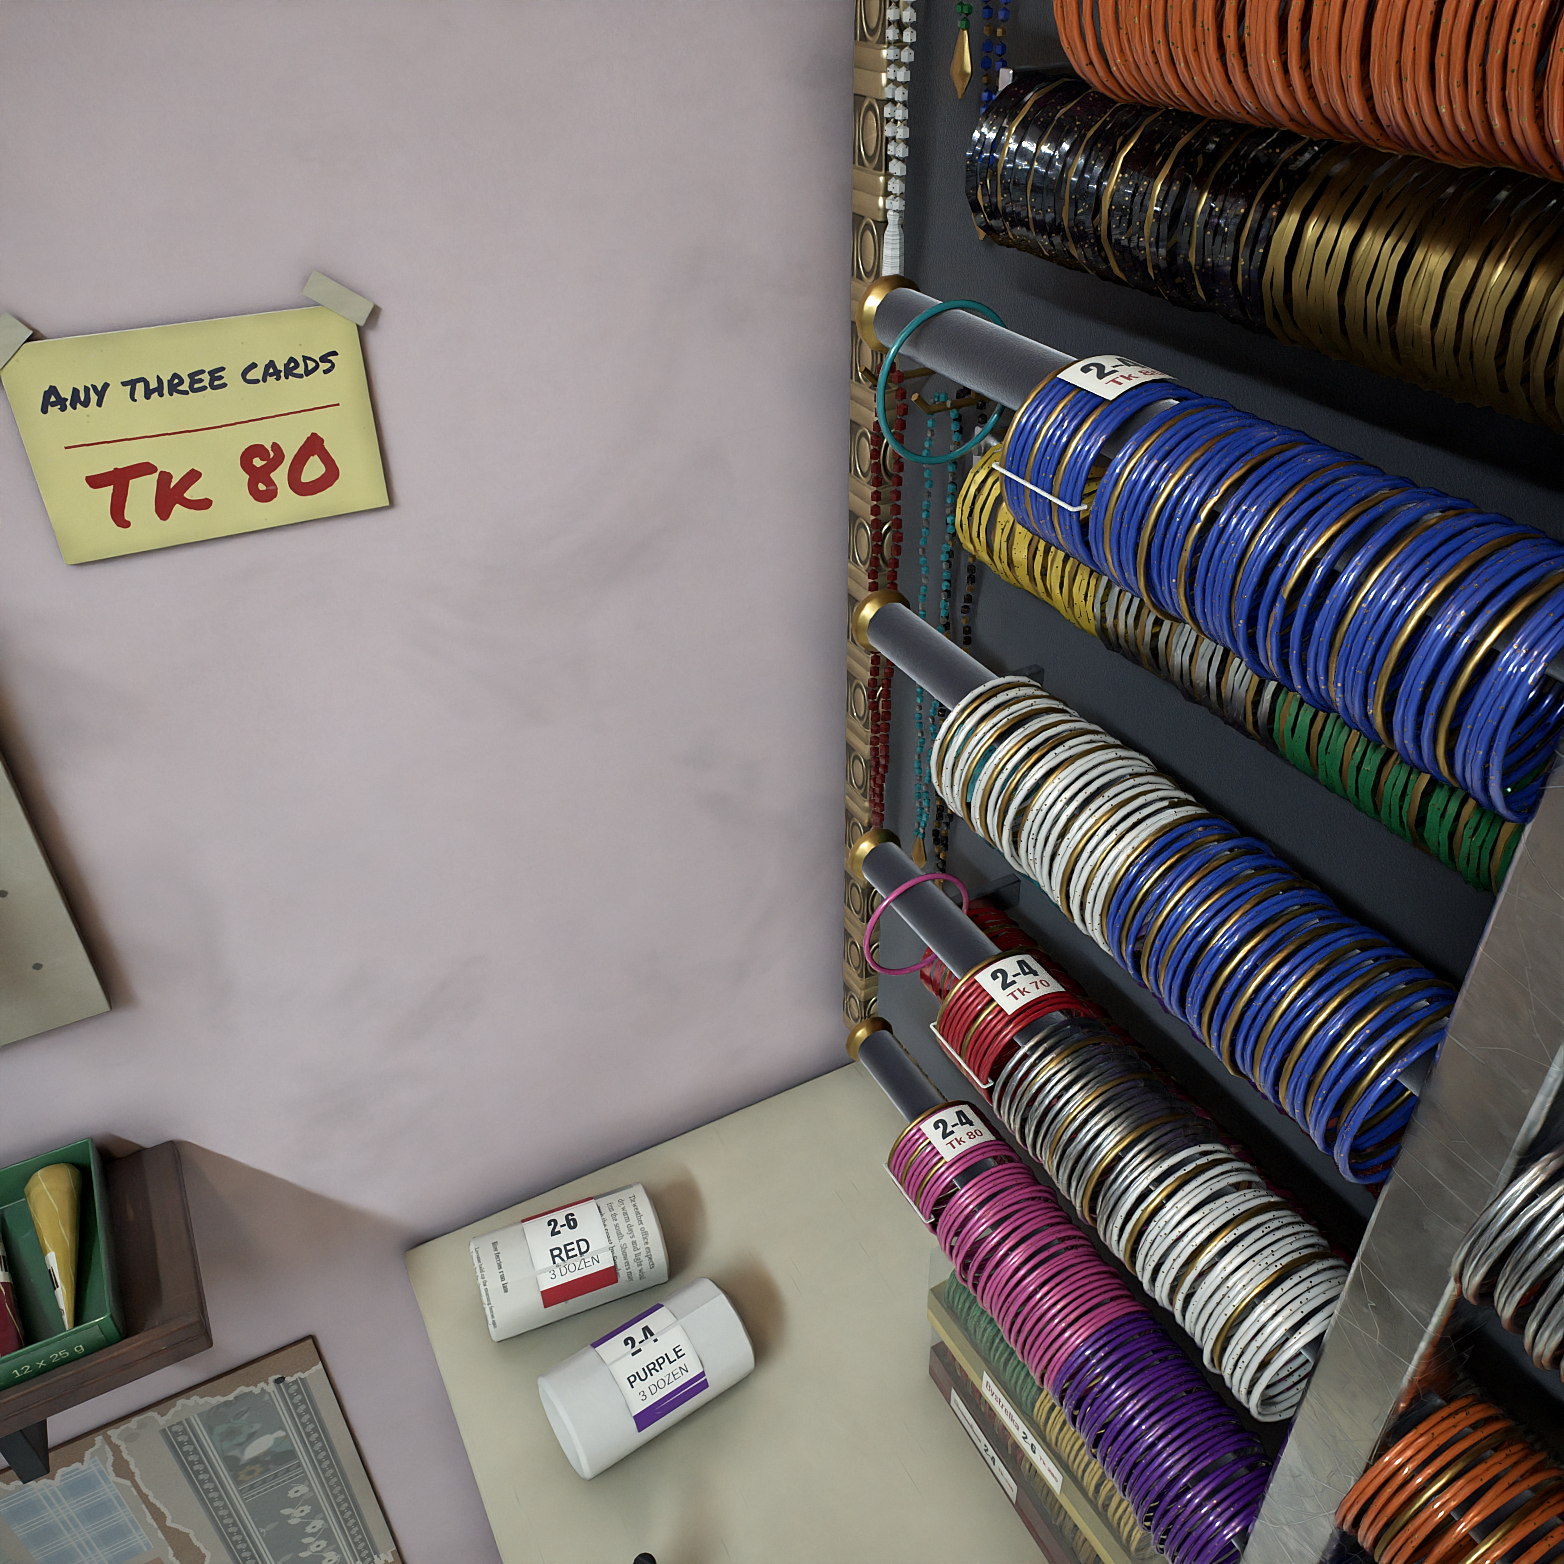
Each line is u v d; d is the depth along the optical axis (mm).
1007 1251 698
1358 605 324
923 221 654
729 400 721
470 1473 1131
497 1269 841
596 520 720
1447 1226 372
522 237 624
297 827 729
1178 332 522
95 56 513
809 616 825
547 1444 815
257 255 575
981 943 611
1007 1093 560
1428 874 487
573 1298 850
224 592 643
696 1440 815
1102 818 461
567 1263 848
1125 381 405
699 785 853
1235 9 303
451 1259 925
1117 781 476
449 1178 931
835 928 991
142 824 685
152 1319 693
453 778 761
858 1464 800
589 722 787
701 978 949
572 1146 976
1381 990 384
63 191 530
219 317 580
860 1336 870
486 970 848
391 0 550
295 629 670
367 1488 1064
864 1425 820
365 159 576
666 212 651
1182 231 415
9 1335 663
